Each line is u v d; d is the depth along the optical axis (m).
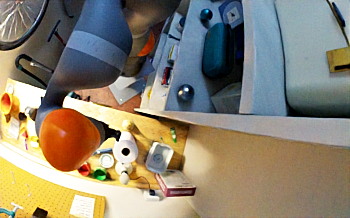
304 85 0.142
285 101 0.181
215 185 0.582
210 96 0.528
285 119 0.097
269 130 0.111
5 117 0.414
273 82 0.163
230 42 0.427
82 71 0.178
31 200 0.230
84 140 0.205
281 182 0.302
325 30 0.096
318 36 0.112
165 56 0.814
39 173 0.441
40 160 0.540
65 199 0.377
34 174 0.403
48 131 0.157
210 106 0.527
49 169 0.538
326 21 0.089
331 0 0.062
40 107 0.189
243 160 0.487
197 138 0.856
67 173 0.594
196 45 0.507
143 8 0.243
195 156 0.819
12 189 0.187
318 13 0.100
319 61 0.115
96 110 0.743
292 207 0.223
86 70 0.180
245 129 0.141
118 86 0.929
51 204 0.294
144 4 0.230
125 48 0.222
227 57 0.418
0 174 0.179
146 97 1.105
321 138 0.059
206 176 0.666
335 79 0.089
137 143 0.840
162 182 0.710
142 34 0.437
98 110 0.748
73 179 0.587
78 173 0.655
